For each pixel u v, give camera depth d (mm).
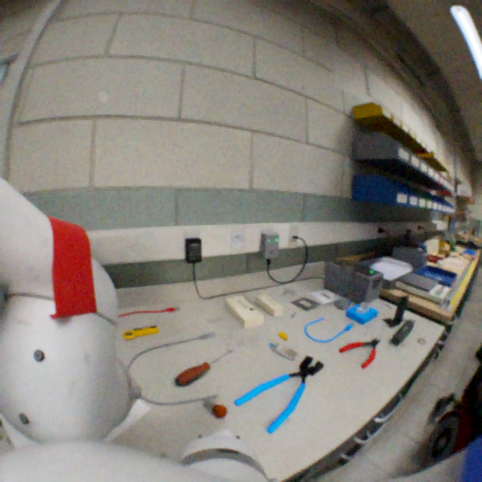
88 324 88
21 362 50
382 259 1133
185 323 555
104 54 433
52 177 458
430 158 1206
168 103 560
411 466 413
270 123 720
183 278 693
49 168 448
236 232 683
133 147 547
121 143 530
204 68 577
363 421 245
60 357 64
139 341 457
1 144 328
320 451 206
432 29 670
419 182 1257
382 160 825
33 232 70
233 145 679
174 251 607
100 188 533
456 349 1241
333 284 768
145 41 472
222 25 557
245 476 86
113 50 439
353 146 917
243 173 715
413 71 1226
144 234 560
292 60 703
